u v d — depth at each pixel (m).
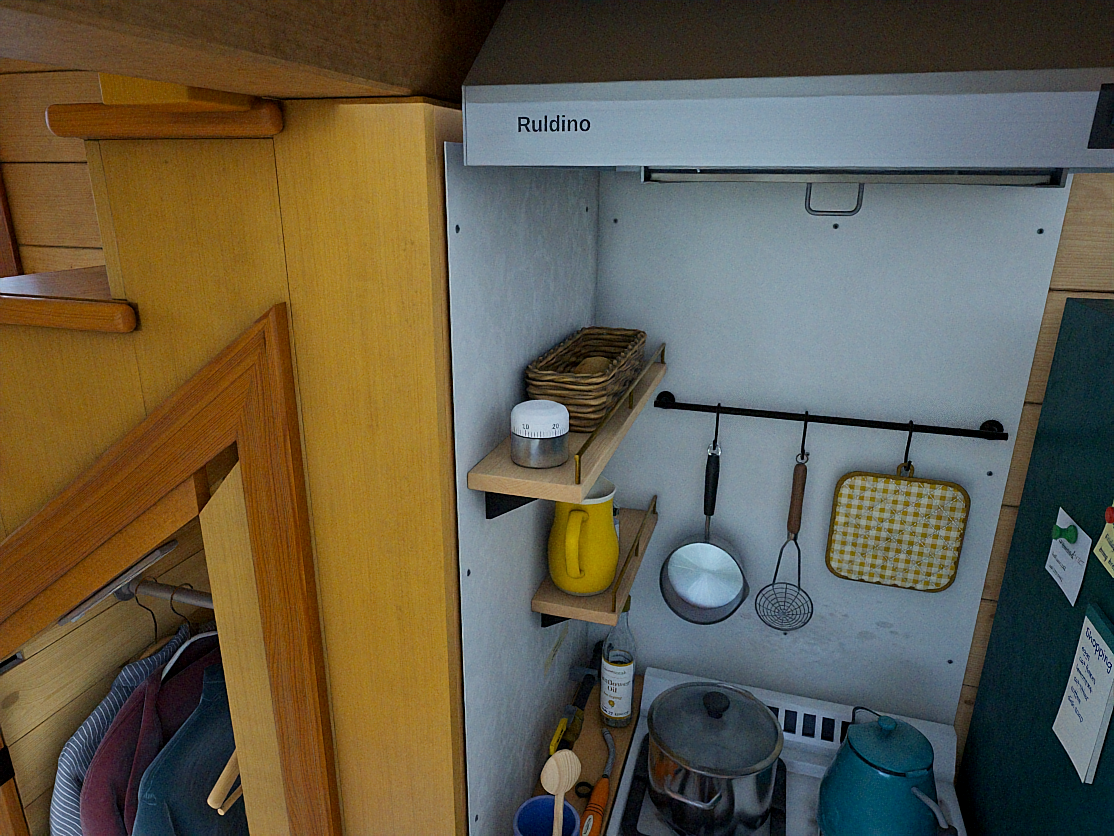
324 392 0.727
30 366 0.835
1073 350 0.936
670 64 0.571
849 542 1.170
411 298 0.668
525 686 1.054
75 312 0.760
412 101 0.613
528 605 1.028
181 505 0.831
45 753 1.188
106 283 0.886
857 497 1.147
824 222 1.092
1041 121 0.499
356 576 0.785
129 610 1.320
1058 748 0.859
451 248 0.676
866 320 1.116
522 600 0.998
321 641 0.828
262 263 0.703
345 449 0.740
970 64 0.506
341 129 0.639
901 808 0.973
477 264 0.737
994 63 0.502
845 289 1.111
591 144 0.591
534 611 1.041
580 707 1.221
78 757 1.173
